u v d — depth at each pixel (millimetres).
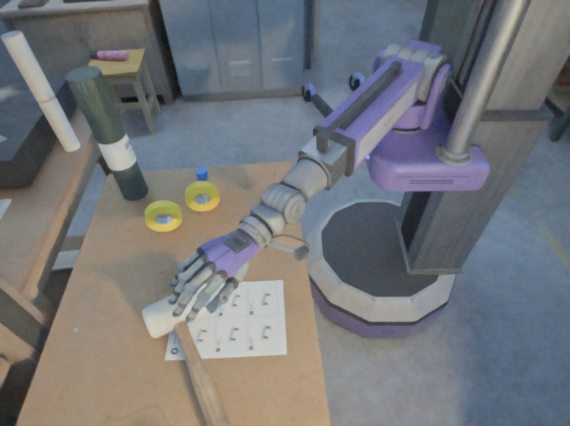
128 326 660
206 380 562
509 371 1324
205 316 669
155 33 2289
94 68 686
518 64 777
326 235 1467
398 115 834
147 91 2551
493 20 655
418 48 876
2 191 861
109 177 945
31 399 578
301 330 646
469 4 2708
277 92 2691
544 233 1758
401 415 1238
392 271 1342
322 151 701
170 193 897
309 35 2789
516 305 1503
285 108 2592
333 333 1445
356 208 1564
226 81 2552
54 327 662
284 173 936
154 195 894
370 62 3050
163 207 761
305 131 2393
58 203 829
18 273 698
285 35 2351
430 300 1292
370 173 941
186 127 2464
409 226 1342
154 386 587
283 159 2200
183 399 573
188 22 2246
